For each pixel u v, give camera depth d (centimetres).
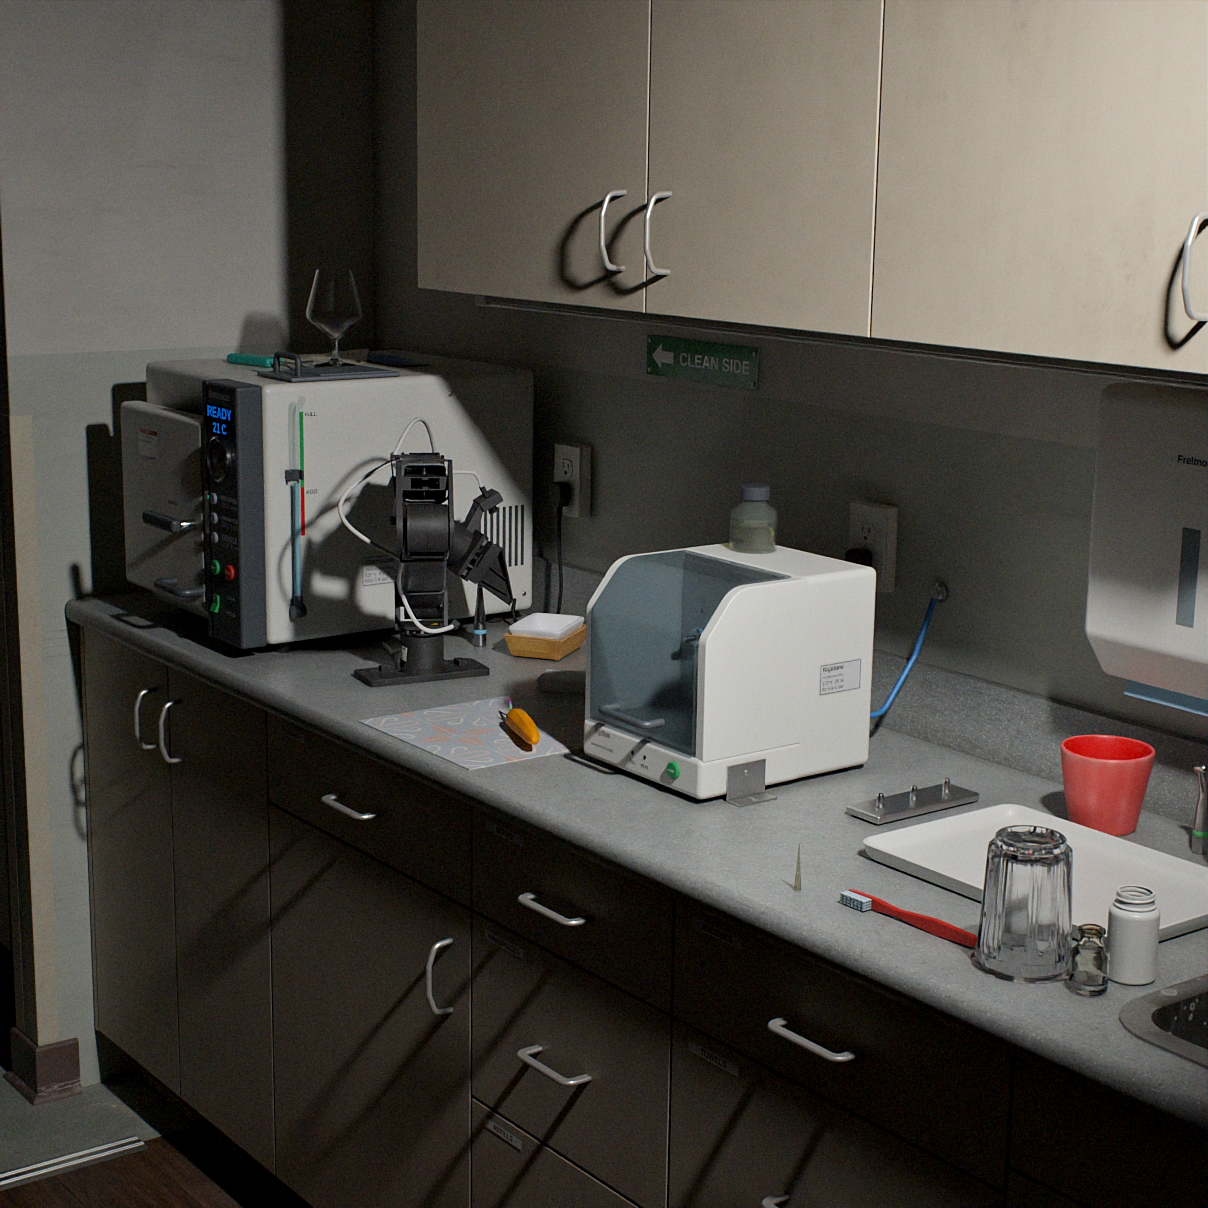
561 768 262.9
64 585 356.6
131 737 346.5
